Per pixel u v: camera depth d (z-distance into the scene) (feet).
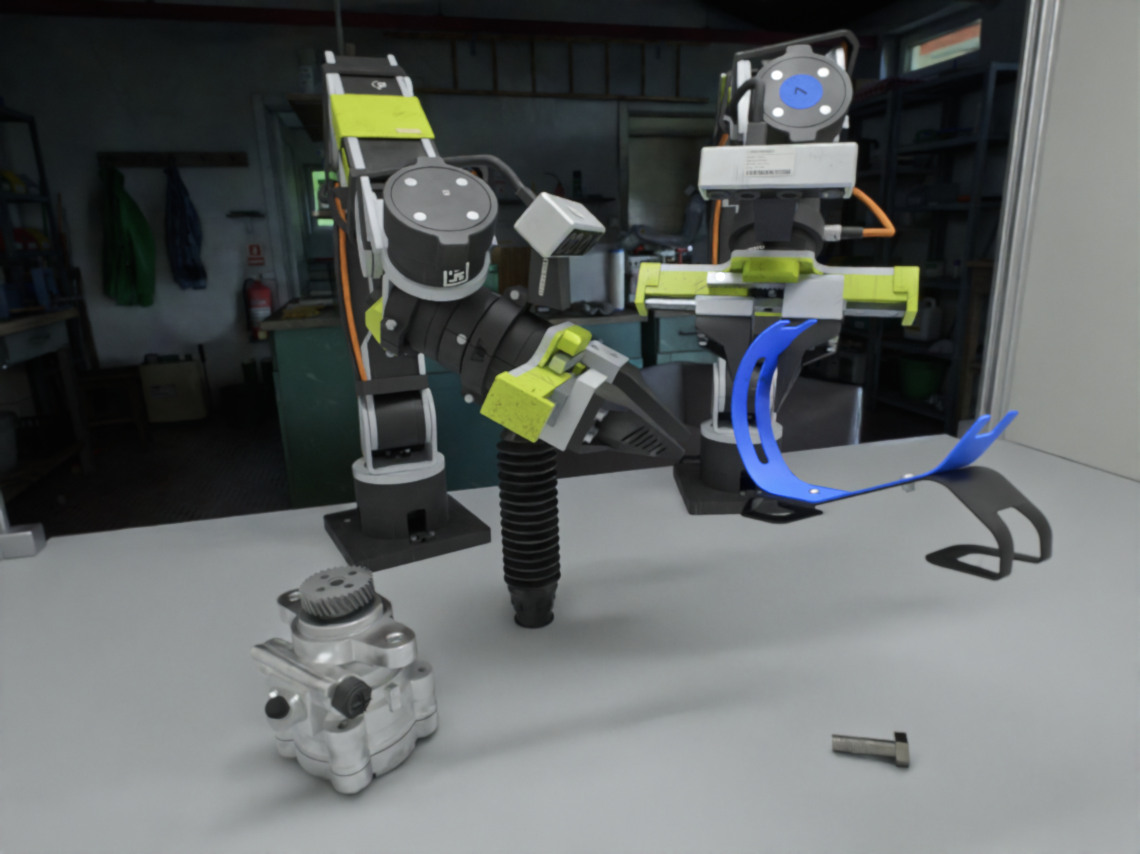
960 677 1.640
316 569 2.272
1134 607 1.914
